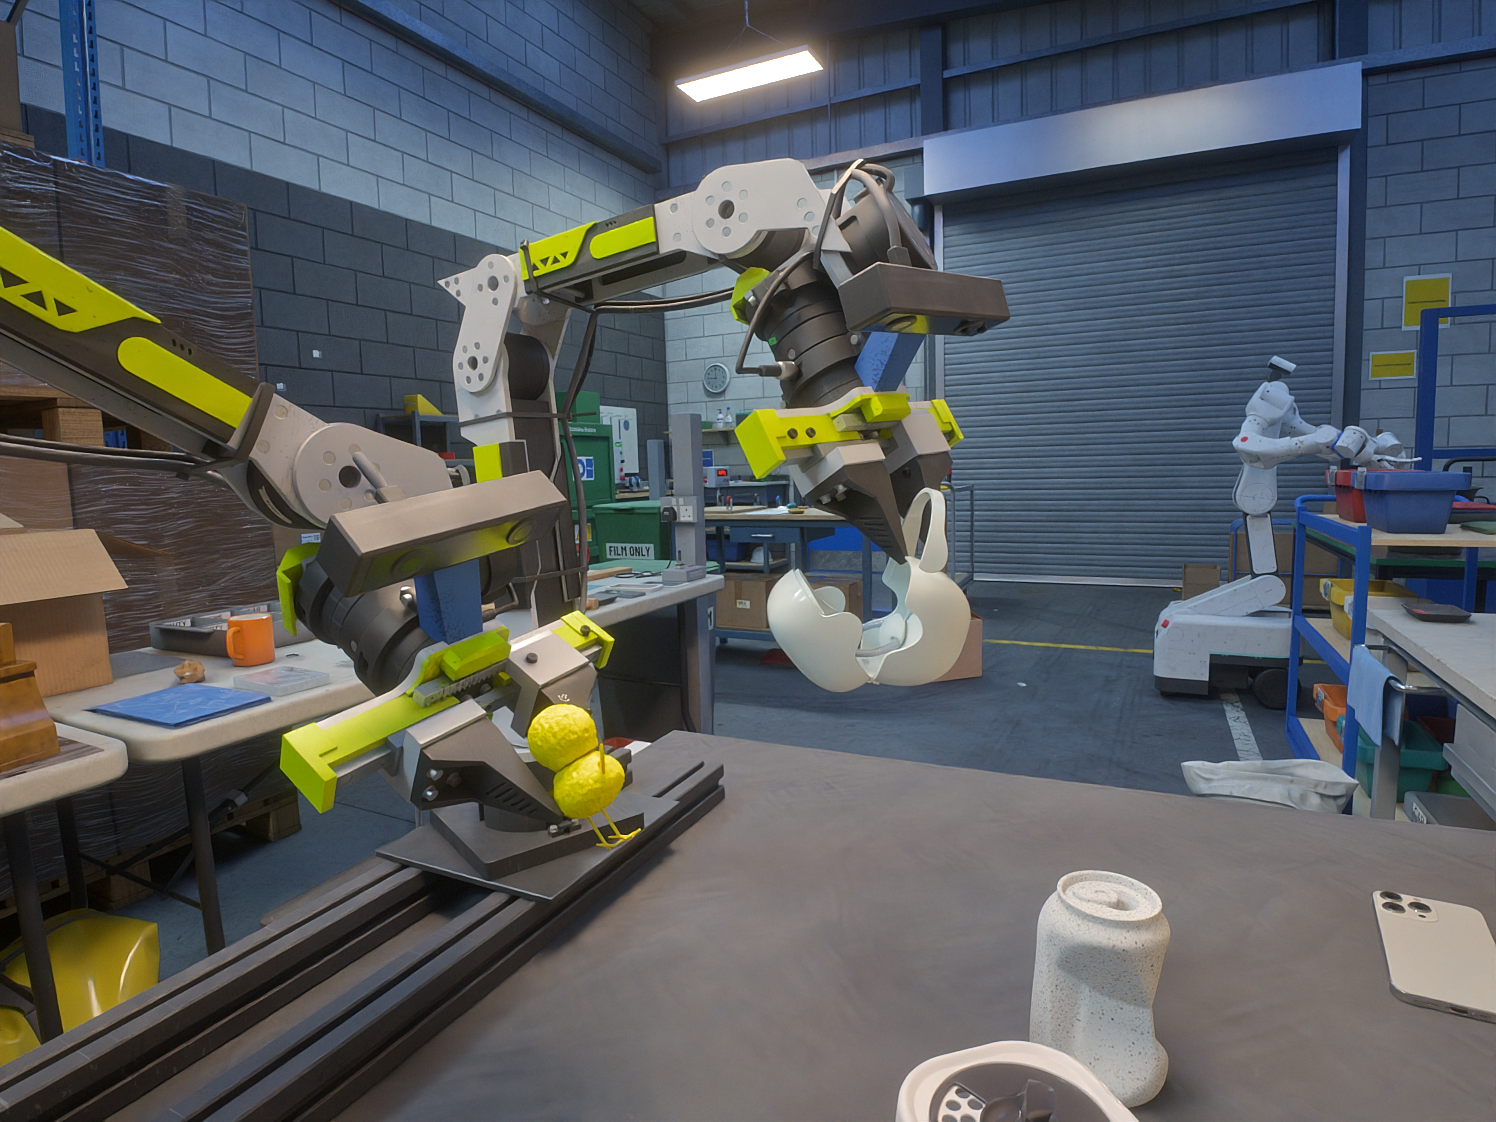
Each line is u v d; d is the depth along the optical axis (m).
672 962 0.574
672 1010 0.522
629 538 4.706
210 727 1.212
